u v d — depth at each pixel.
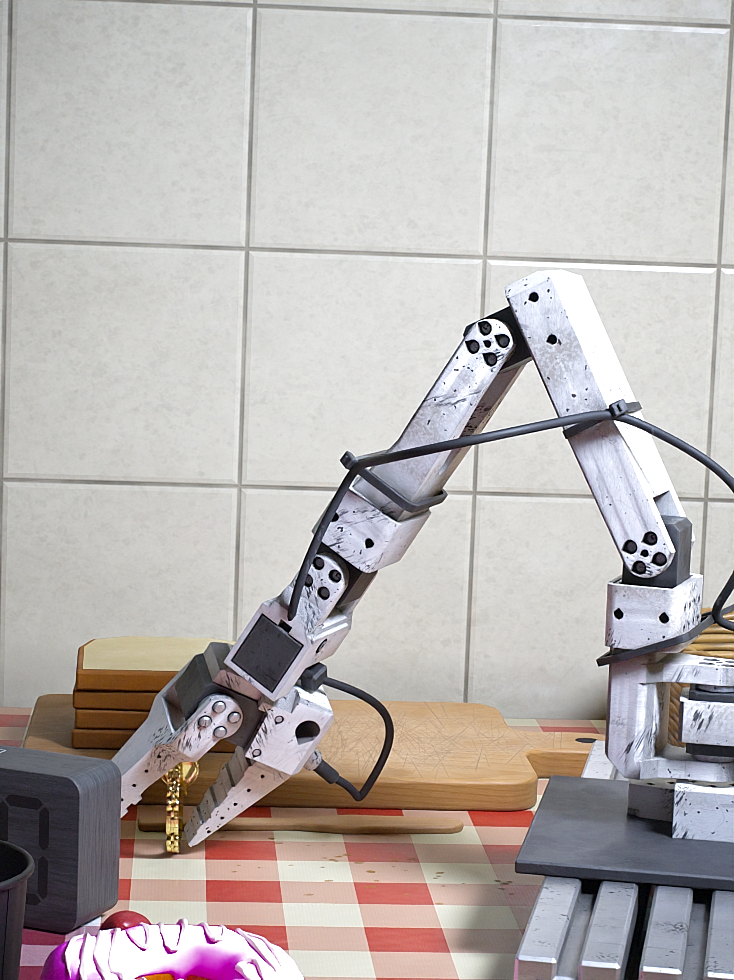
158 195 1.505
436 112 1.511
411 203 1.517
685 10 1.515
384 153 1.512
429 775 1.290
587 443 1.063
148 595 1.536
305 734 1.160
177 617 1.539
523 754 1.350
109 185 1.502
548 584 1.554
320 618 1.112
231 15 1.495
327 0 1.498
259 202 1.510
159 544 1.532
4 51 1.488
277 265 1.516
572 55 1.513
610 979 0.908
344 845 1.211
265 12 1.496
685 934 0.951
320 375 1.527
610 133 1.521
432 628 1.552
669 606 1.057
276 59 1.500
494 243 1.524
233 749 1.322
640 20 1.514
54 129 1.496
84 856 1.044
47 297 1.508
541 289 1.063
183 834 1.220
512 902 1.124
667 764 1.079
